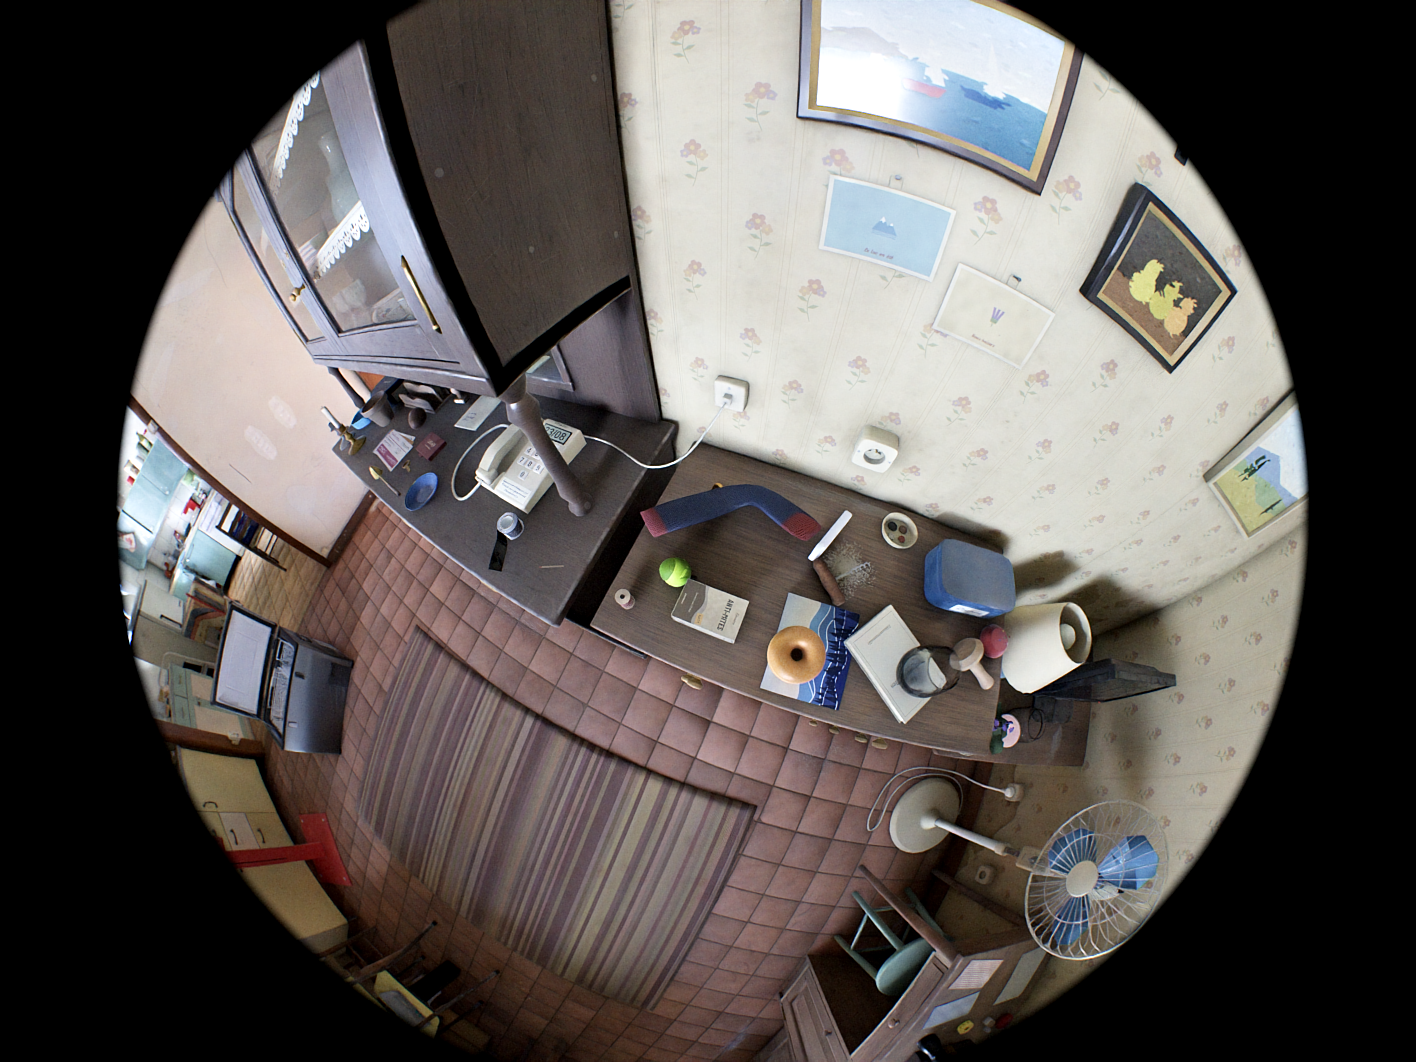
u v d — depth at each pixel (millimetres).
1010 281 230
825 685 470
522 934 518
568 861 791
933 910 525
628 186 307
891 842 816
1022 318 252
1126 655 464
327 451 1241
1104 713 458
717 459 710
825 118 165
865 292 341
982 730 401
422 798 821
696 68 145
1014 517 510
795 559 588
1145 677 264
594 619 533
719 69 144
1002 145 104
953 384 384
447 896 541
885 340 384
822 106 155
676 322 494
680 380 606
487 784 931
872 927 577
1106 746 383
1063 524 447
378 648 1191
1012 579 484
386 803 743
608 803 951
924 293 305
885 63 85
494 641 1279
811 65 112
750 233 331
